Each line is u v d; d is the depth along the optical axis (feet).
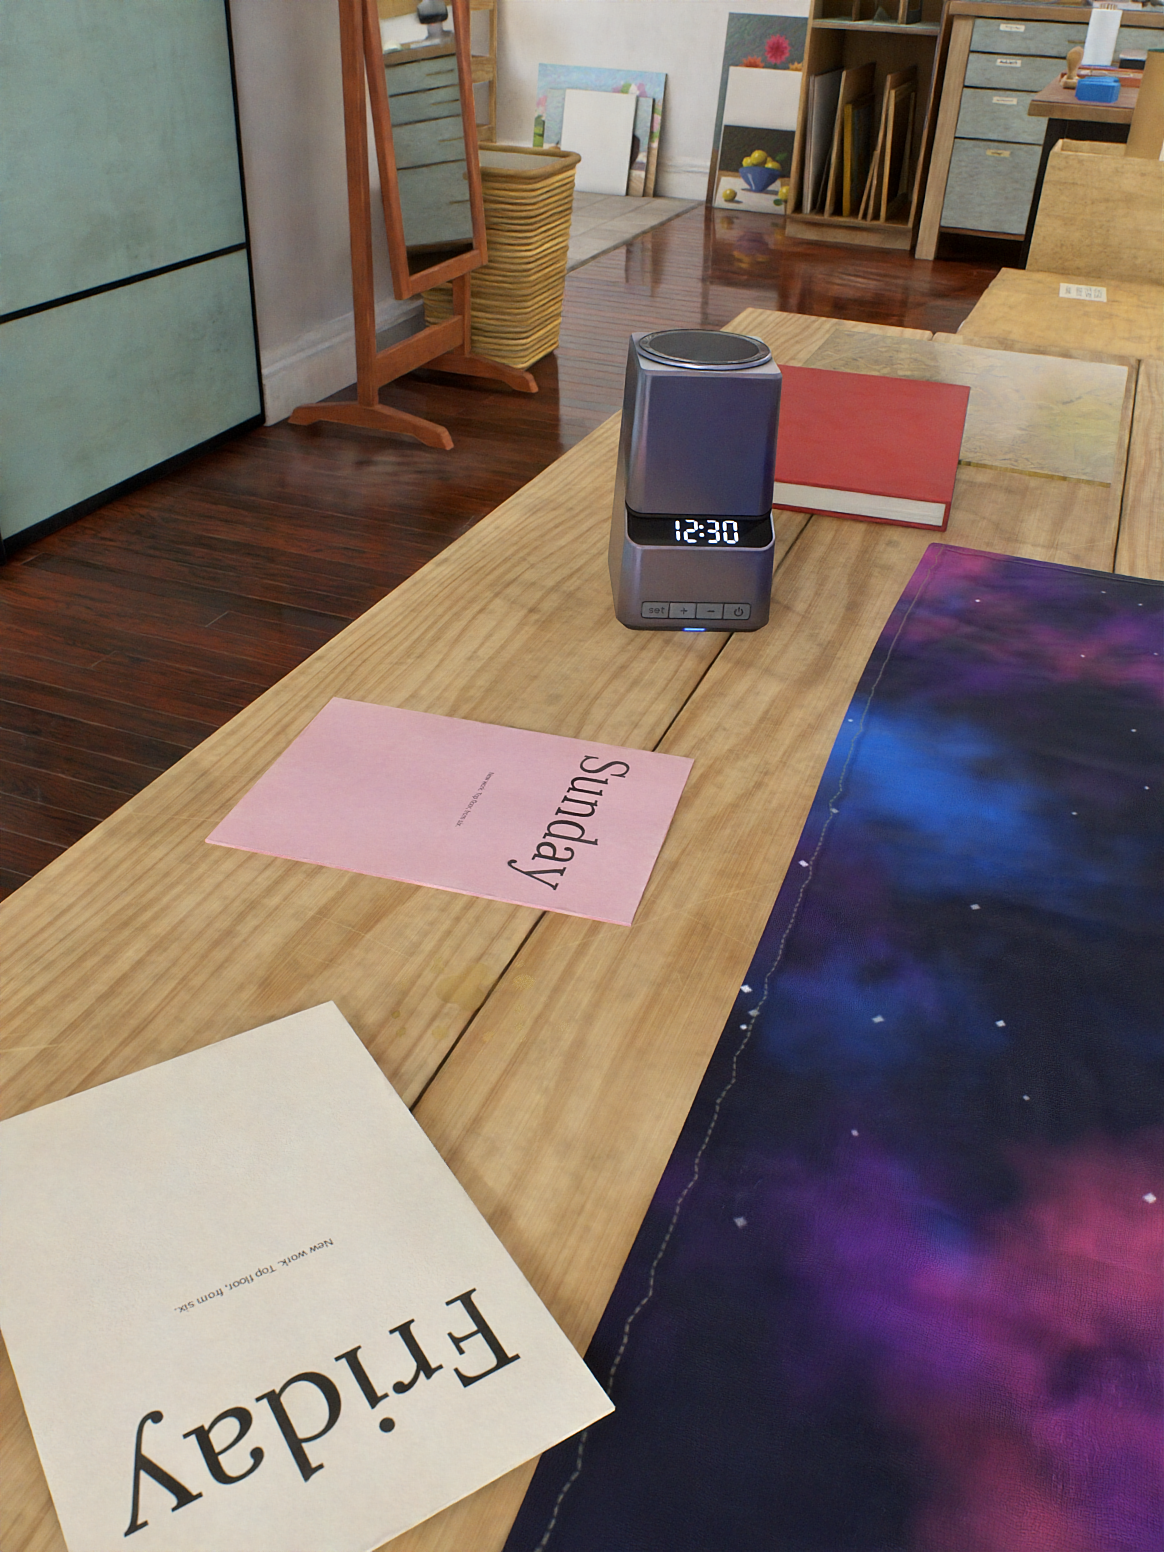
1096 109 8.824
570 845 1.509
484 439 10.272
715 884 1.465
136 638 7.244
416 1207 1.071
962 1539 0.870
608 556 2.150
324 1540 0.848
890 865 1.501
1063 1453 0.922
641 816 1.565
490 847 1.500
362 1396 0.931
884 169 17.014
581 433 10.490
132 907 1.391
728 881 1.471
